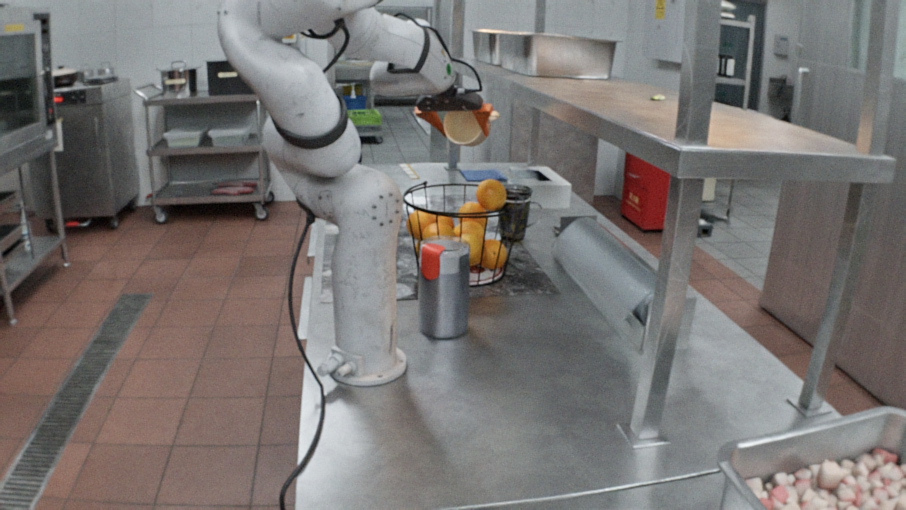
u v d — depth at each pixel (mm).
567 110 1015
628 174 4432
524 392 933
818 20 2512
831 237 2563
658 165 718
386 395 915
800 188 2775
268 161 4586
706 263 3743
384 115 9077
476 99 1192
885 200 2207
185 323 2803
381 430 834
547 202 1858
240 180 4624
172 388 2286
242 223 4220
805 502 613
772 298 3024
